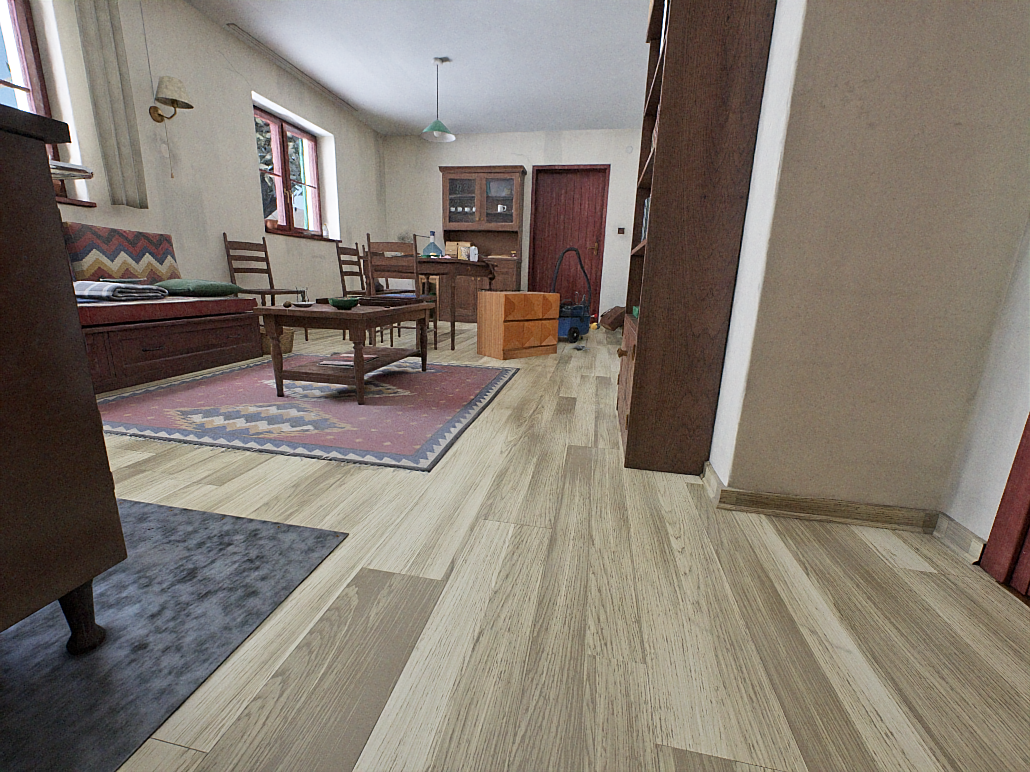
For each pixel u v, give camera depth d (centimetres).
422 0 298.7
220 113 344.2
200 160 330.3
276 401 207.0
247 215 377.7
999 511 96.2
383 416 190.3
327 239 485.3
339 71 408.5
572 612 82.6
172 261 301.0
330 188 502.1
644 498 126.9
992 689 69.4
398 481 132.4
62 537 62.8
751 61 115.2
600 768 56.3
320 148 494.1
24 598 59.0
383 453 151.4
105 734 58.0
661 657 73.3
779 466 118.9
